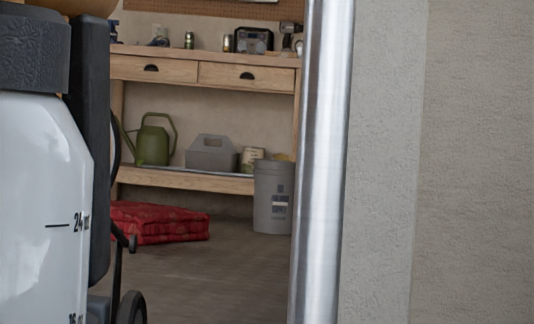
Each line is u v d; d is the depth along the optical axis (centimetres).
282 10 816.3
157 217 623.0
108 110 55.8
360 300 193.4
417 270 192.4
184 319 416.8
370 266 193.0
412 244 192.0
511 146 189.7
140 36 834.8
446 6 190.7
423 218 192.1
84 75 53.0
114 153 710.8
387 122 192.0
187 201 832.0
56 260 40.3
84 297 42.7
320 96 55.9
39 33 40.4
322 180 56.0
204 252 608.7
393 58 191.6
